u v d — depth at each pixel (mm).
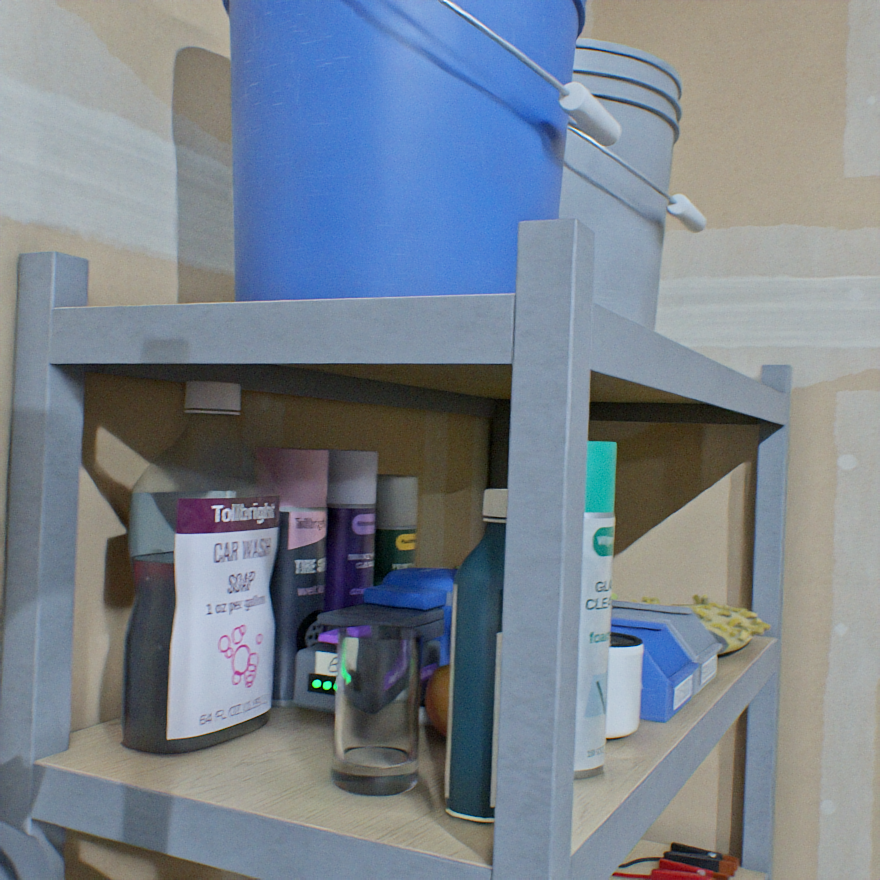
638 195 1002
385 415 1251
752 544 1433
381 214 687
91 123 806
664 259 1497
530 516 565
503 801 568
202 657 755
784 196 1426
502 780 568
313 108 695
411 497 1075
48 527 729
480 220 704
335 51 687
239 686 791
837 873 1373
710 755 1449
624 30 1532
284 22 705
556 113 755
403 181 686
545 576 561
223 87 951
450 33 686
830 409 1393
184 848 662
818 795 1386
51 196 772
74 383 746
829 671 1384
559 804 563
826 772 1382
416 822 636
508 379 1105
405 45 682
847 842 1368
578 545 579
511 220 720
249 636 801
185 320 673
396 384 1254
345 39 685
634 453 1508
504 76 706
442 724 796
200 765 729
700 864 1342
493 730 635
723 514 1451
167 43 881
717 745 1446
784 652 1410
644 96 997
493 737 634
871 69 1382
